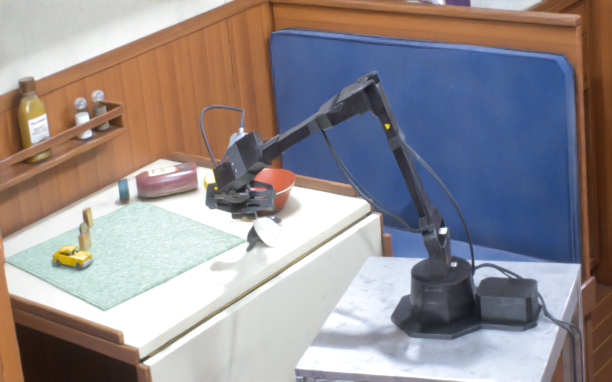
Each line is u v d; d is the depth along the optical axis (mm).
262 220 2880
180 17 3441
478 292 2531
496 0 3875
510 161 3253
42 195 3150
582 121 3145
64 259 2835
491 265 2587
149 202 3155
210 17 3524
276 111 3755
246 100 3676
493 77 3218
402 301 2651
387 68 3438
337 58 3544
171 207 3106
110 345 2503
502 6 3803
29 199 3121
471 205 3377
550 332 2473
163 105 3429
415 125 3429
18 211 3099
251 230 2852
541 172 3199
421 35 3388
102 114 3165
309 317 2814
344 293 2745
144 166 3400
